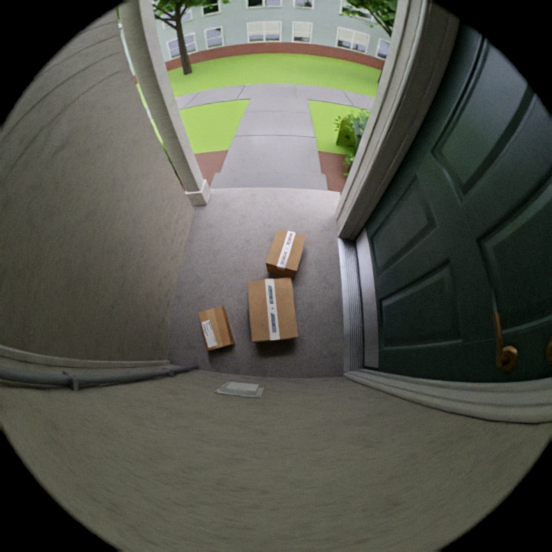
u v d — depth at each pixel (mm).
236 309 1220
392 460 173
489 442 86
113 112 403
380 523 55
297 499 124
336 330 1179
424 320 591
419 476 109
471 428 157
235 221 1442
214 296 1246
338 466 190
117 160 553
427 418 283
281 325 1019
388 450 205
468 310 378
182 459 179
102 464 85
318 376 1083
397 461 166
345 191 1189
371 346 1012
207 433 290
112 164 531
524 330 169
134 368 711
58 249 348
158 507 66
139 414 284
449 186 429
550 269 101
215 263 1325
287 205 1496
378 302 985
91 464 71
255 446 266
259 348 1141
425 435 211
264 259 1336
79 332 442
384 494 101
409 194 678
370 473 157
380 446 231
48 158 203
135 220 775
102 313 582
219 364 1101
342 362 1110
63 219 352
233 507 100
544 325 107
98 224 538
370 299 1087
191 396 519
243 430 327
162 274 1083
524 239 179
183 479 134
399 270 790
